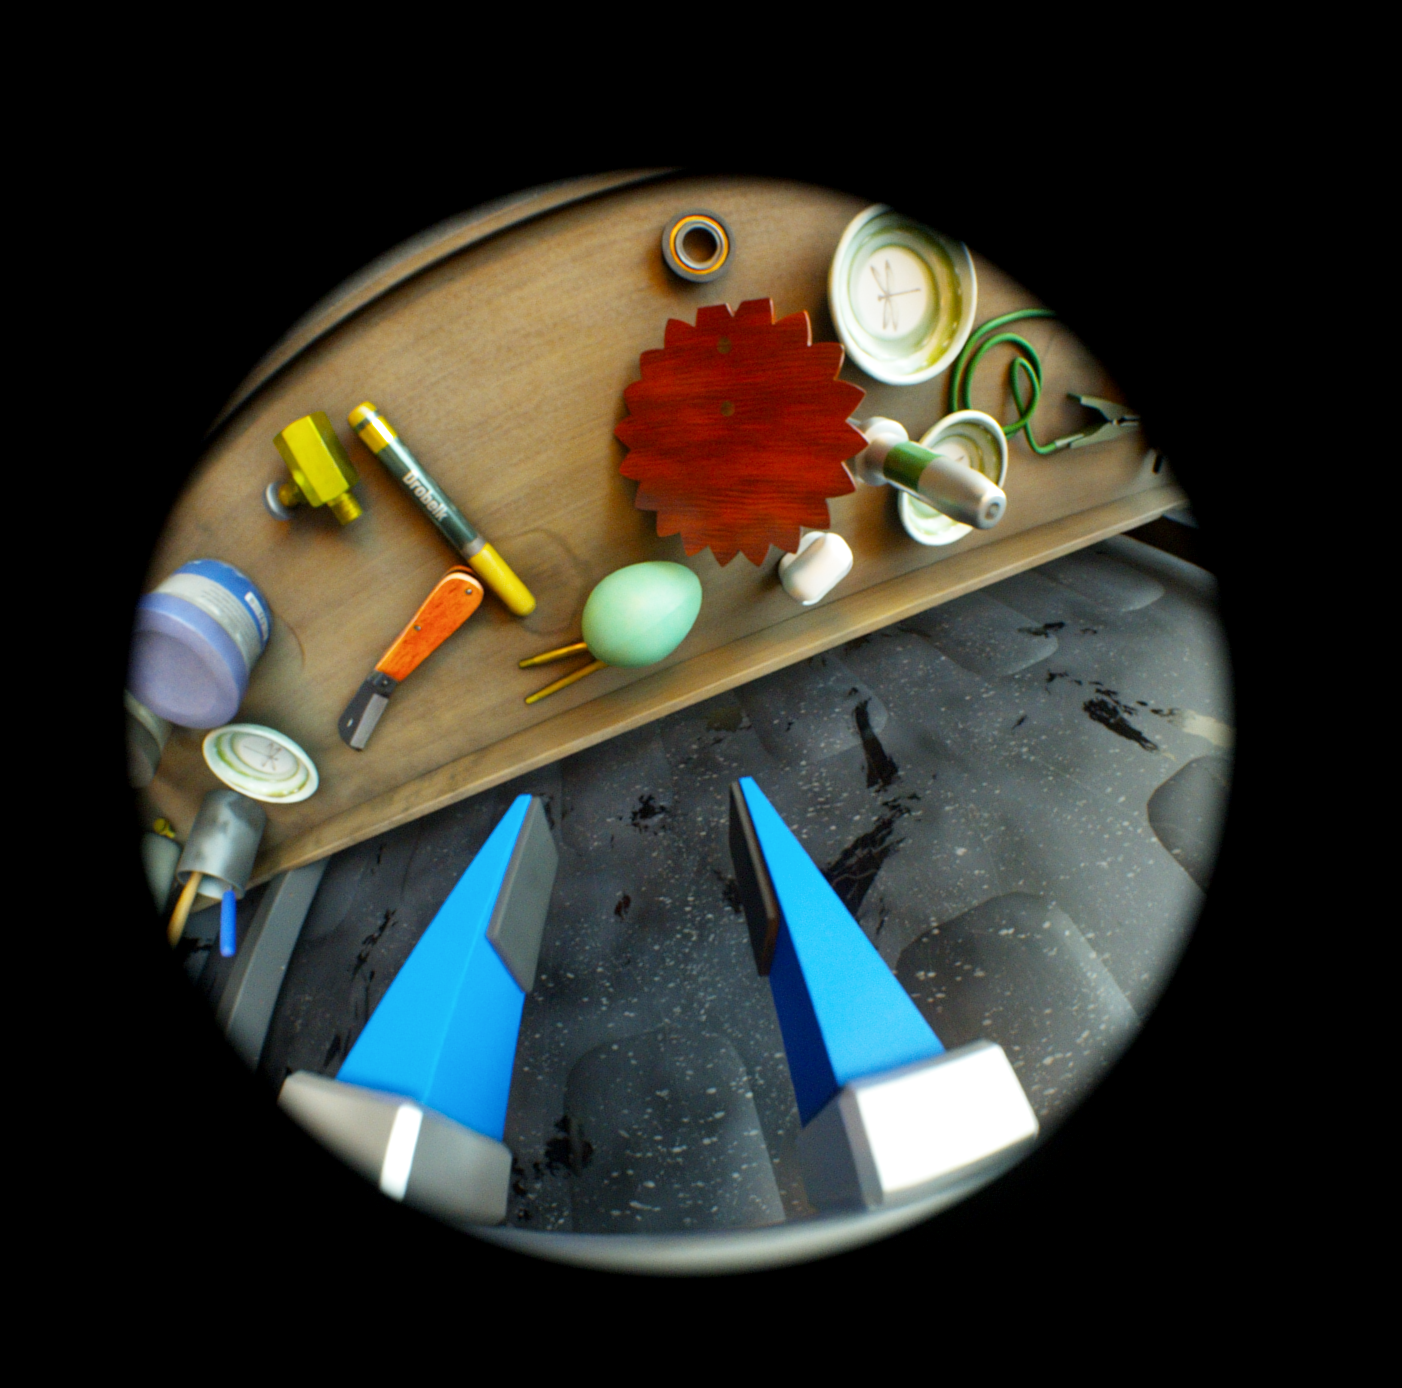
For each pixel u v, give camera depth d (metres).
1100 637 0.270
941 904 0.192
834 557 0.219
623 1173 0.141
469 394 0.158
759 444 0.165
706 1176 0.133
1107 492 0.282
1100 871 0.164
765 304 0.128
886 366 0.175
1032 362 0.187
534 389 0.165
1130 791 0.183
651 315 0.152
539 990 0.232
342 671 0.243
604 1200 0.132
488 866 0.063
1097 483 0.272
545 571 0.238
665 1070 0.175
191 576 0.142
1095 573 0.322
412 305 0.120
